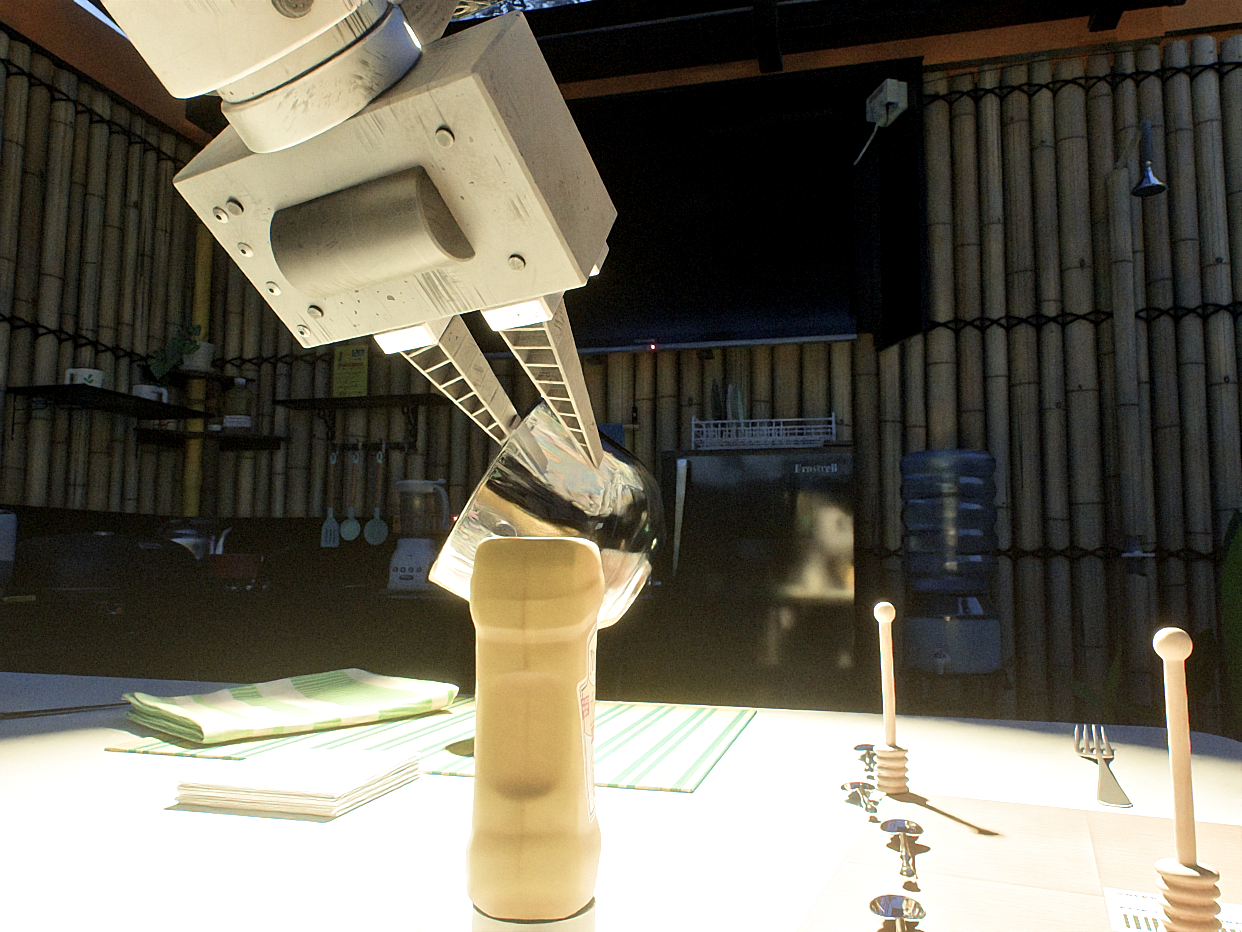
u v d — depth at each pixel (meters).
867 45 3.301
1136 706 2.047
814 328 3.096
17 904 0.371
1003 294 3.140
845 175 3.150
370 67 0.291
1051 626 3.011
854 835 0.476
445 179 0.305
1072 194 3.102
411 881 0.402
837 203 3.142
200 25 0.263
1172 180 3.046
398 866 0.422
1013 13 3.066
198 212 0.343
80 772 0.602
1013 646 3.031
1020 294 3.115
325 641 2.937
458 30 3.481
